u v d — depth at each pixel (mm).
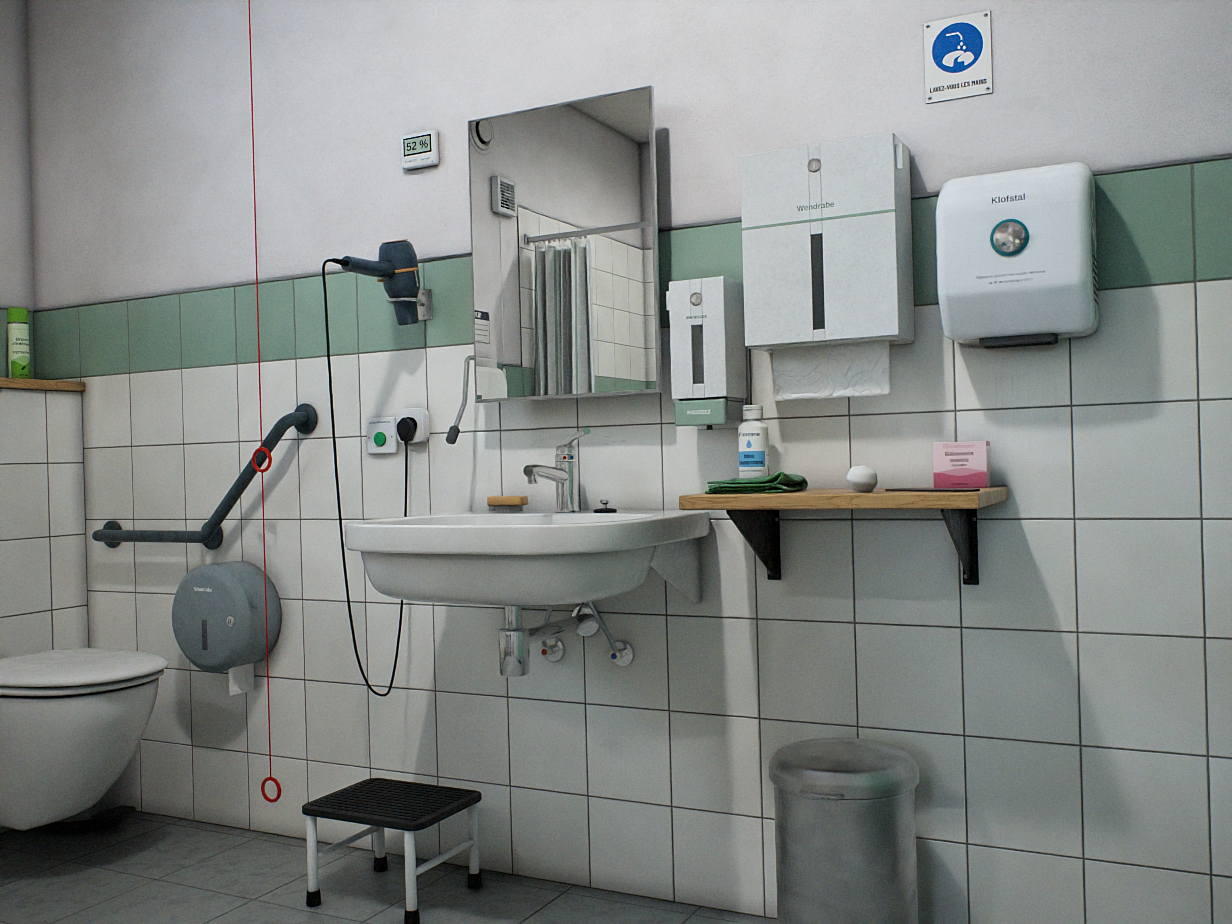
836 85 2184
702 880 2327
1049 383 2008
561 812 2478
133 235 3080
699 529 2221
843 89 2178
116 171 3107
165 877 2583
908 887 1897
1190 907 1917
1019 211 1879
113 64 3107
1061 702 2006
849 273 2037
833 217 2049
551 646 2460
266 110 2854
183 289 2996
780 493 1976
